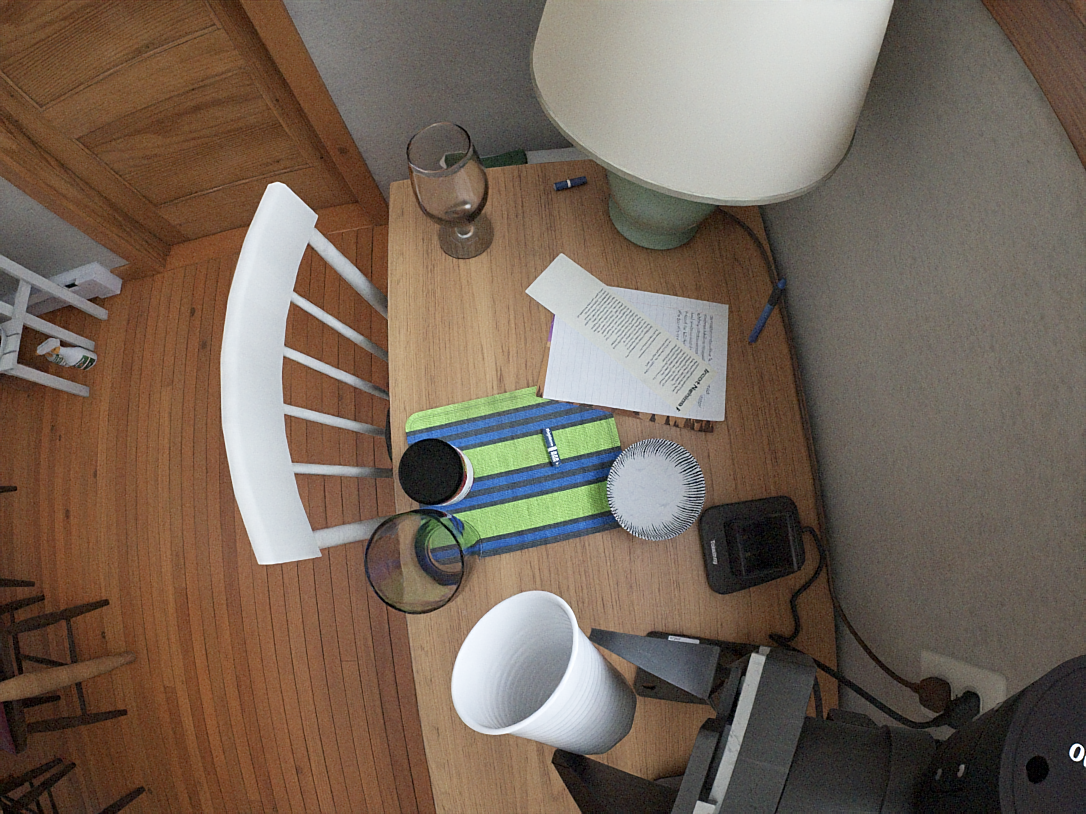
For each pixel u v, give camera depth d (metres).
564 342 0.587
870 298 0.445
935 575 0.369
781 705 0.140
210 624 1.209
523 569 0.537
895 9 0.301
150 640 1.191
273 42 0.739
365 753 1.143
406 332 0.592
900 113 0.341
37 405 1.345
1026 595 0.260
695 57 0.256
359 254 1.434
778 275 0.641
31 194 0.866
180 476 1.297
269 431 0.489
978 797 0.071
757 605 0.526
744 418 0.570
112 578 1.227
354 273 0.680
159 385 1.356
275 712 1.161
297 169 1.251
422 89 0.966
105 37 0.649
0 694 0.644
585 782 0.188
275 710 1.162
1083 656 0.073
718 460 0.560
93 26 0.610
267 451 0.474
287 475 0.495
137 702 1.144
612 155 0.350
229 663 1.187
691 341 0.588
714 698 0.415
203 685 1.169
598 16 0.268
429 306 0.599
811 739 0.142
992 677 0.279
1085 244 0.197
